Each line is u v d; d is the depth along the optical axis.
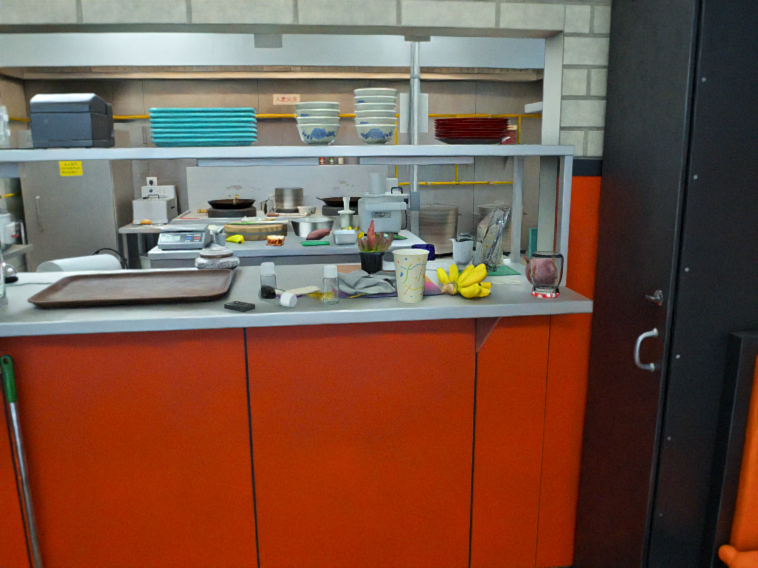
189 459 1.603
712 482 1.384
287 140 5.618
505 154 1.440
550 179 1.614
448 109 5.743
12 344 1.485
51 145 1.426
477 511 1.744
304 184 5.609
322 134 1.508
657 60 1.298
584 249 1.620
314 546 1.702
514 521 1.766
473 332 1.629
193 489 1.622
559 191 1.509
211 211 4.981
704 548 1.416
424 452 1.684
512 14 1.472
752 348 1.285
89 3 1.351
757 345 1.291
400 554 1.741
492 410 1.683
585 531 1.716
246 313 1.304
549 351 1.668
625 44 1.423
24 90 5.246
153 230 4.944
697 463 1.378
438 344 1.623
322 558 1.713
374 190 3.557
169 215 5.188
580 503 1.744
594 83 1.532
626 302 1.465
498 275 1.672
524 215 6.048
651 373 1.366
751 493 1.330
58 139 1.425
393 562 1.744
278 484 1.649
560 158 1.496
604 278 1.569
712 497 1.385
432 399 1.654
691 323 1.302
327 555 1.713
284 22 1.412
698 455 1.374
